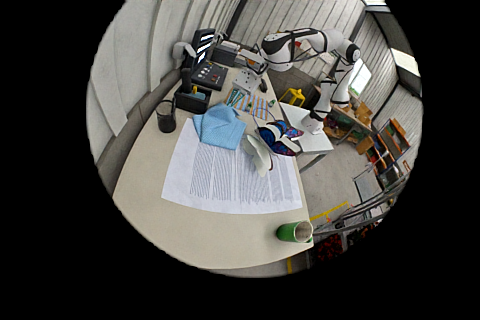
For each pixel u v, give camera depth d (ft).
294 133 2.114
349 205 4.156
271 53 1.426
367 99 9.524
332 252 1.308
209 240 0.555
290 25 5.802
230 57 3.396
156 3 0.573
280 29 5.928
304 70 7.713
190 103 1.560
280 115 2.639
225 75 2.766
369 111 7.179
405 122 6.306
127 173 0.597
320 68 7.599
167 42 1.254
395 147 7.045
